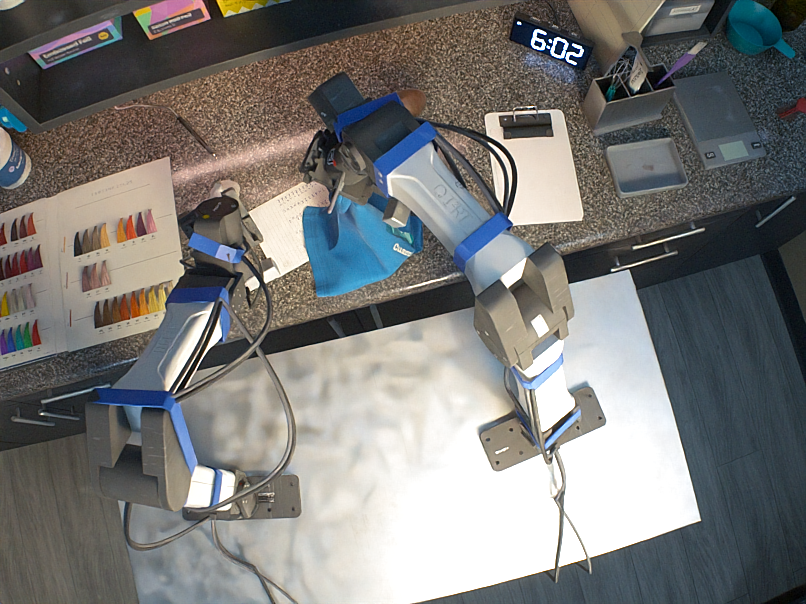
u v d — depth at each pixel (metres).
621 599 1.716
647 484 0.934
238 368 1.002
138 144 1.137
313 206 1.089
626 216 1.069
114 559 1.781
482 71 1.155
